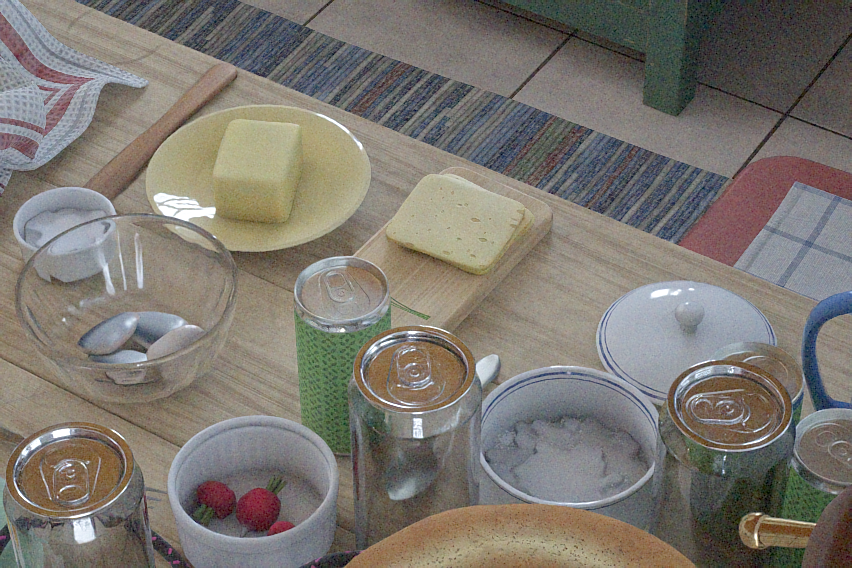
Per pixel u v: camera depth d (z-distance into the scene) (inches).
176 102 57.68
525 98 104.67
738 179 73.04
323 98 104.36
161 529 47.10
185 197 54.42
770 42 107.79
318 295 46.37
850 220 70.97
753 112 103.76
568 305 52.13
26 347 51.22
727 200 72.20
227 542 44.51
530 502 44.48
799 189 72.01
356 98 104.32
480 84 105.50
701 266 53.10
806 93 104.79
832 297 44.51
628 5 101.05
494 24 109.04
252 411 49.65
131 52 59.57
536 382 47.20
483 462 45.17
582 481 46.57
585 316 51.85
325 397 47.23
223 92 58.25
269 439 47.27
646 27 101.23
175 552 46.25
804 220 71.09
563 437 47.63
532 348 51.07
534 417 48.09
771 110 103.88
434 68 106.44
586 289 52.54
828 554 18.97
